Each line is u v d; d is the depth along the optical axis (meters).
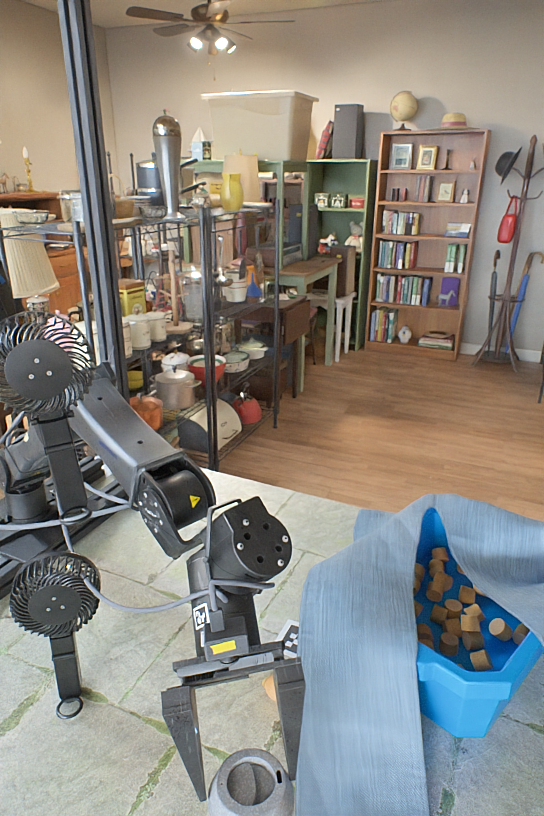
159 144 2.283
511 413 3.948
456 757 0.668
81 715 0.715
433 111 4.671
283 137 3.825
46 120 5.085
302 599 0.758
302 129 3.954
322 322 5.671
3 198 4.381
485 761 0.664
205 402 2.826
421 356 5.121
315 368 4.811
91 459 1.250
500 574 0.871
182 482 0.591
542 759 0.668
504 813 0.613
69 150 5.374
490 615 0.853
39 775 0.647
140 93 5.627
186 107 5.488
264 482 3.059
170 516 0.573
